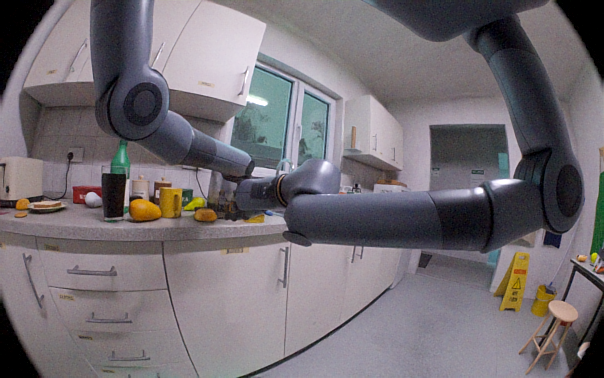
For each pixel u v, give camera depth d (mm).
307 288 778
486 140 2197
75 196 345
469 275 1816
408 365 687
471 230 122
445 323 1009
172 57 486
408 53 1277
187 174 881
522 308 708
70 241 185
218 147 324
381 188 1942
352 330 1116
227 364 509
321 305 867
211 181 704
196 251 453
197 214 501
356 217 190
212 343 475
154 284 362
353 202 199
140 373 252
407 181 2287
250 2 840
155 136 178
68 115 304
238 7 830
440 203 146
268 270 628
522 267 845
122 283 293
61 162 327
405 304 1416
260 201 342
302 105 1474
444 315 1120
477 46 109
